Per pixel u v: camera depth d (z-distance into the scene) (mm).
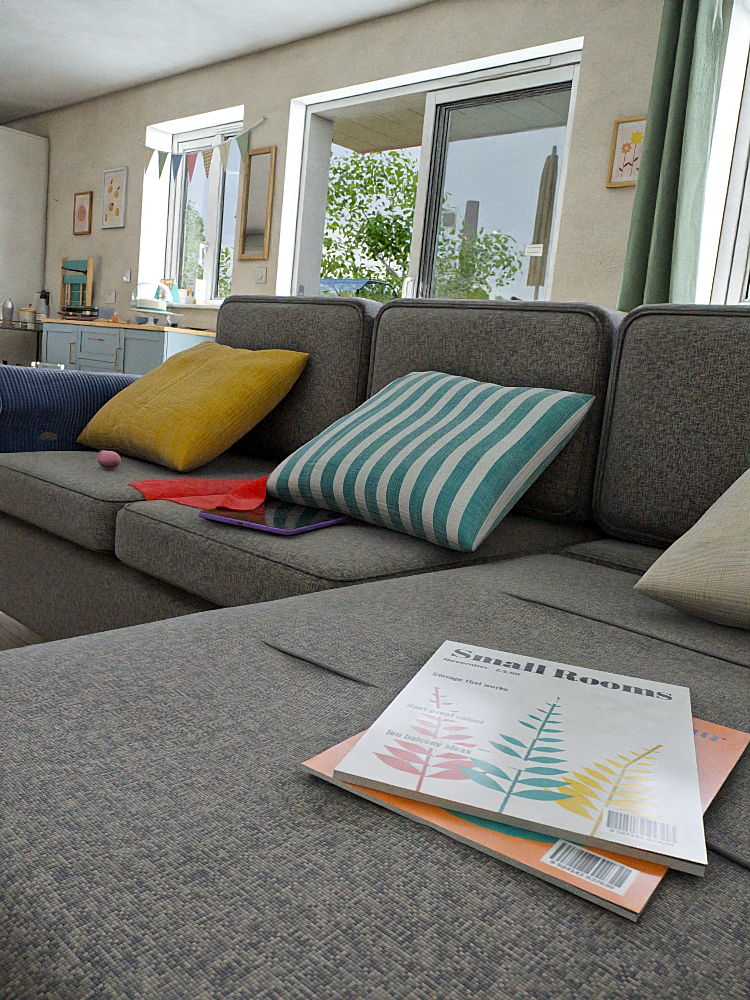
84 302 6054
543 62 3627
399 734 553
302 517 1292
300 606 856
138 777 501
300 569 1093
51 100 6137
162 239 5768
